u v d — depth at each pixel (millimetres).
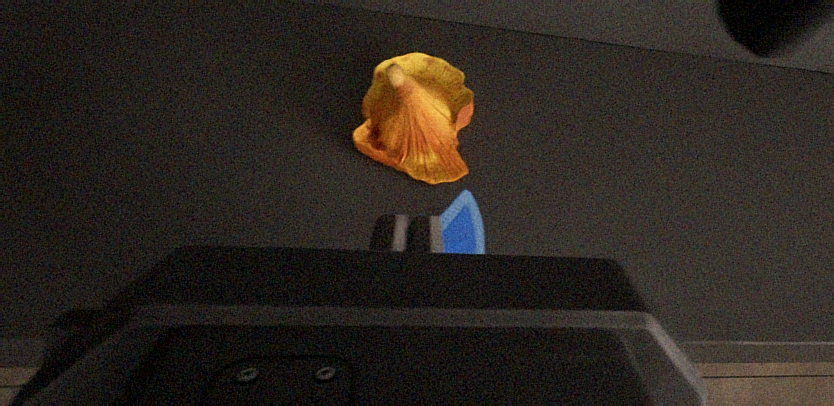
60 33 333
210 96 332
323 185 315
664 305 321
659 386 120
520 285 124
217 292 107
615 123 398
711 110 432
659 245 345
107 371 98
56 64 320
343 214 307
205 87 335
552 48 430
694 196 375
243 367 93
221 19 369
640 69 441
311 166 320
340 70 367
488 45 415
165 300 102
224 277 111
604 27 440
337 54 375
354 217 307
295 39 374
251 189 303
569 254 326
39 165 283
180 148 307
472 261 131
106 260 264
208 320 101
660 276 332
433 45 402
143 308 100
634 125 402
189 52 347
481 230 218
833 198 406
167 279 108
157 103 321
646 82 433
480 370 100
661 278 331
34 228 265
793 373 1059
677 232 354
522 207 337
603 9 427
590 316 117
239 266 116
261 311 104
